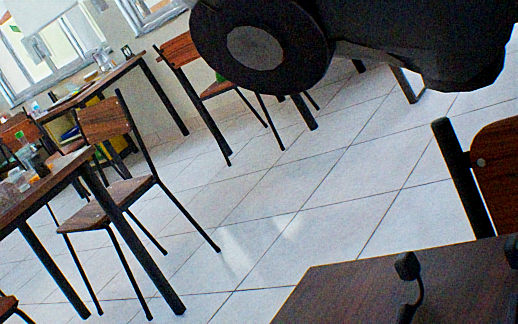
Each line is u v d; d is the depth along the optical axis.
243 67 0.058
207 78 5.266
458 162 0.686
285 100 4.742
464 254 0.616
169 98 5.638
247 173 3.794
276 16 0.053
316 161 3.335
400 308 0.572
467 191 0.687
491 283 0.553
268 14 0.053
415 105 3.208
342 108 3.840
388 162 2.818
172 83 5.530
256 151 4.067
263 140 4.187
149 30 5.346
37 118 5.421
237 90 4.322
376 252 2.226
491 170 0.666
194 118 5.559
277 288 2.408
